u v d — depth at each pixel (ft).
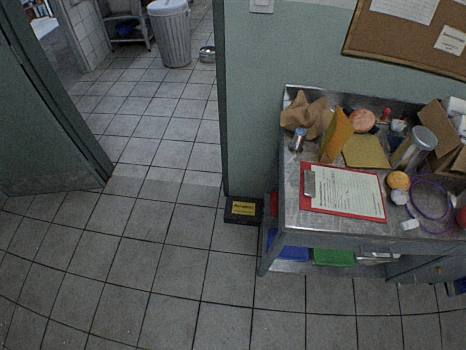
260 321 3.711
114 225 4.752
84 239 4.543
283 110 2.705
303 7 1.945
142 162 5.787
